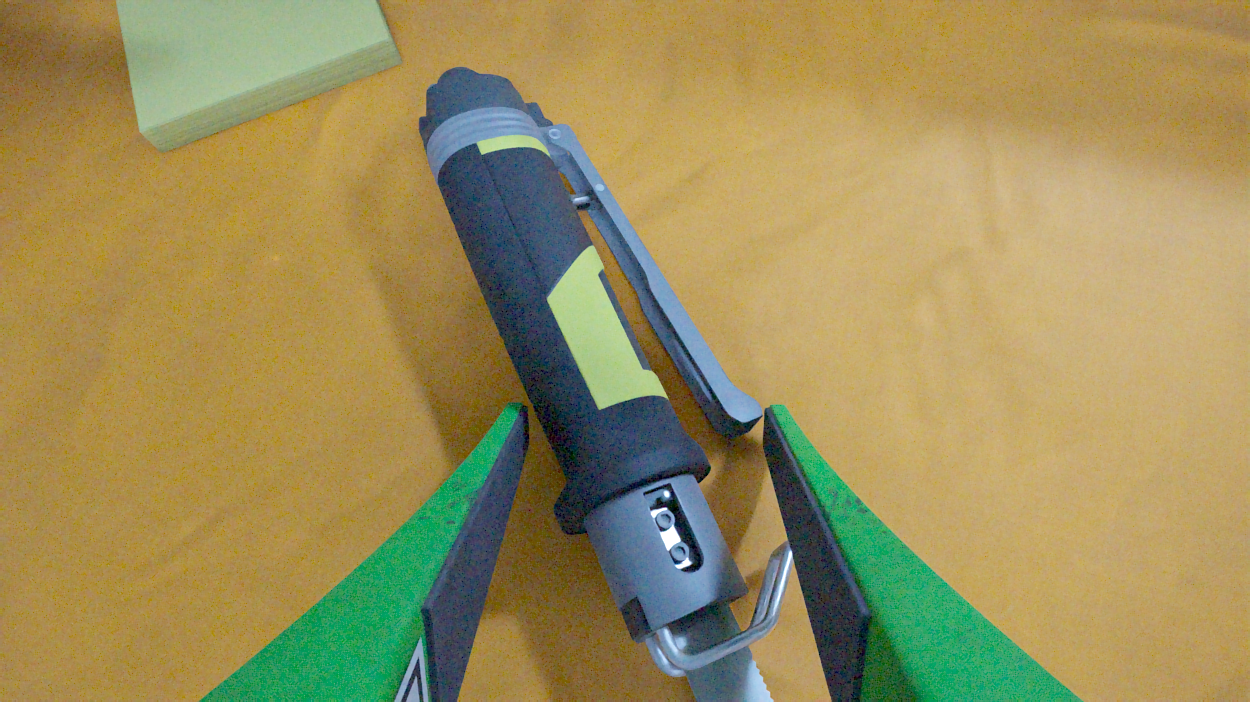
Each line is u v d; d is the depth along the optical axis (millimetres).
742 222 204
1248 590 160
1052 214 198
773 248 201
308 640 88
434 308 202
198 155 228
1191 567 162
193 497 187
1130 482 170
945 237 198
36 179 230
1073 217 197
